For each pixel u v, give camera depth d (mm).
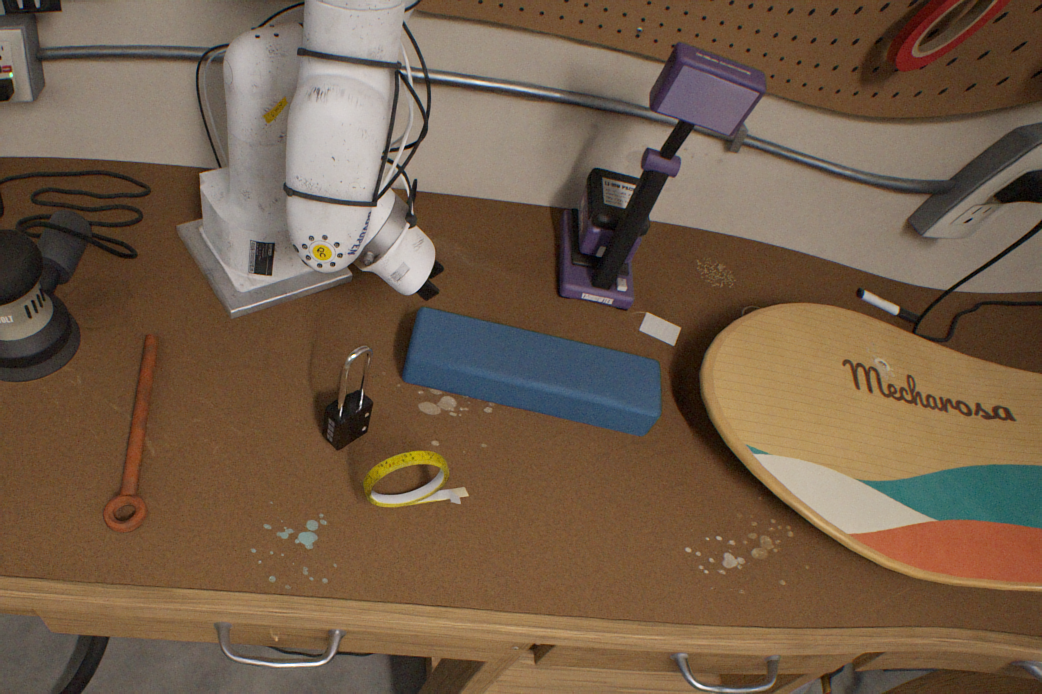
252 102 706
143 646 1540
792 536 778
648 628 701
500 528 745
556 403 808
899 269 1079
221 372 819
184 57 855
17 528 689
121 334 834
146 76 899
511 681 1130
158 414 778
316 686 1531
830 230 1036
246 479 745
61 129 966
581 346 830
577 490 781
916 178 934
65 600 663
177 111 945
